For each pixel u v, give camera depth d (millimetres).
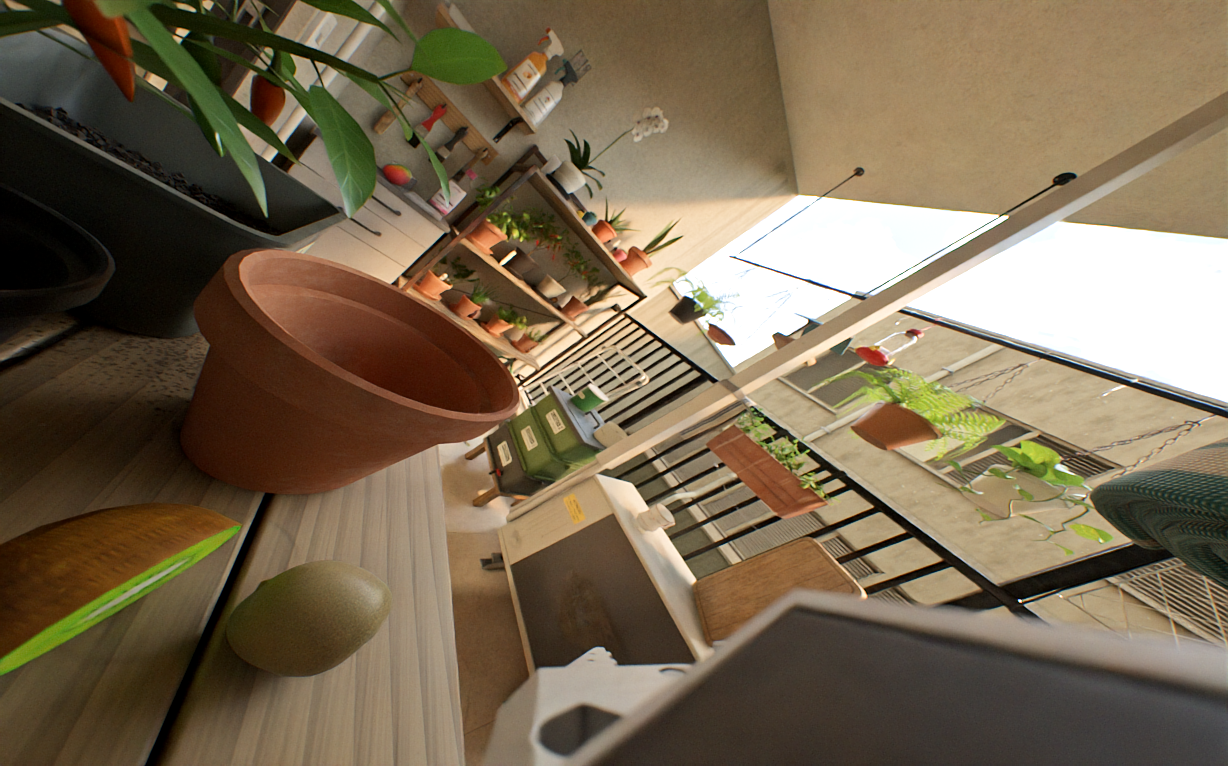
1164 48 773
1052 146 1040
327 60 94
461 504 1326
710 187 1783
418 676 151
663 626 775
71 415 139
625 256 1652
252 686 116
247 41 89
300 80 813
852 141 1484
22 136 121
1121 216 1058
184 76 64
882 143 1399
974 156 1206
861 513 978
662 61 1320
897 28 1074
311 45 693
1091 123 945
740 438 1134
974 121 1126
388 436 130
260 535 152
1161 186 948
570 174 1335
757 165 1766
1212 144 832
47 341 157
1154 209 994
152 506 103
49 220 120
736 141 1640
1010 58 954
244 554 146
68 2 62
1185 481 198
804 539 852
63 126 199
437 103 1211
